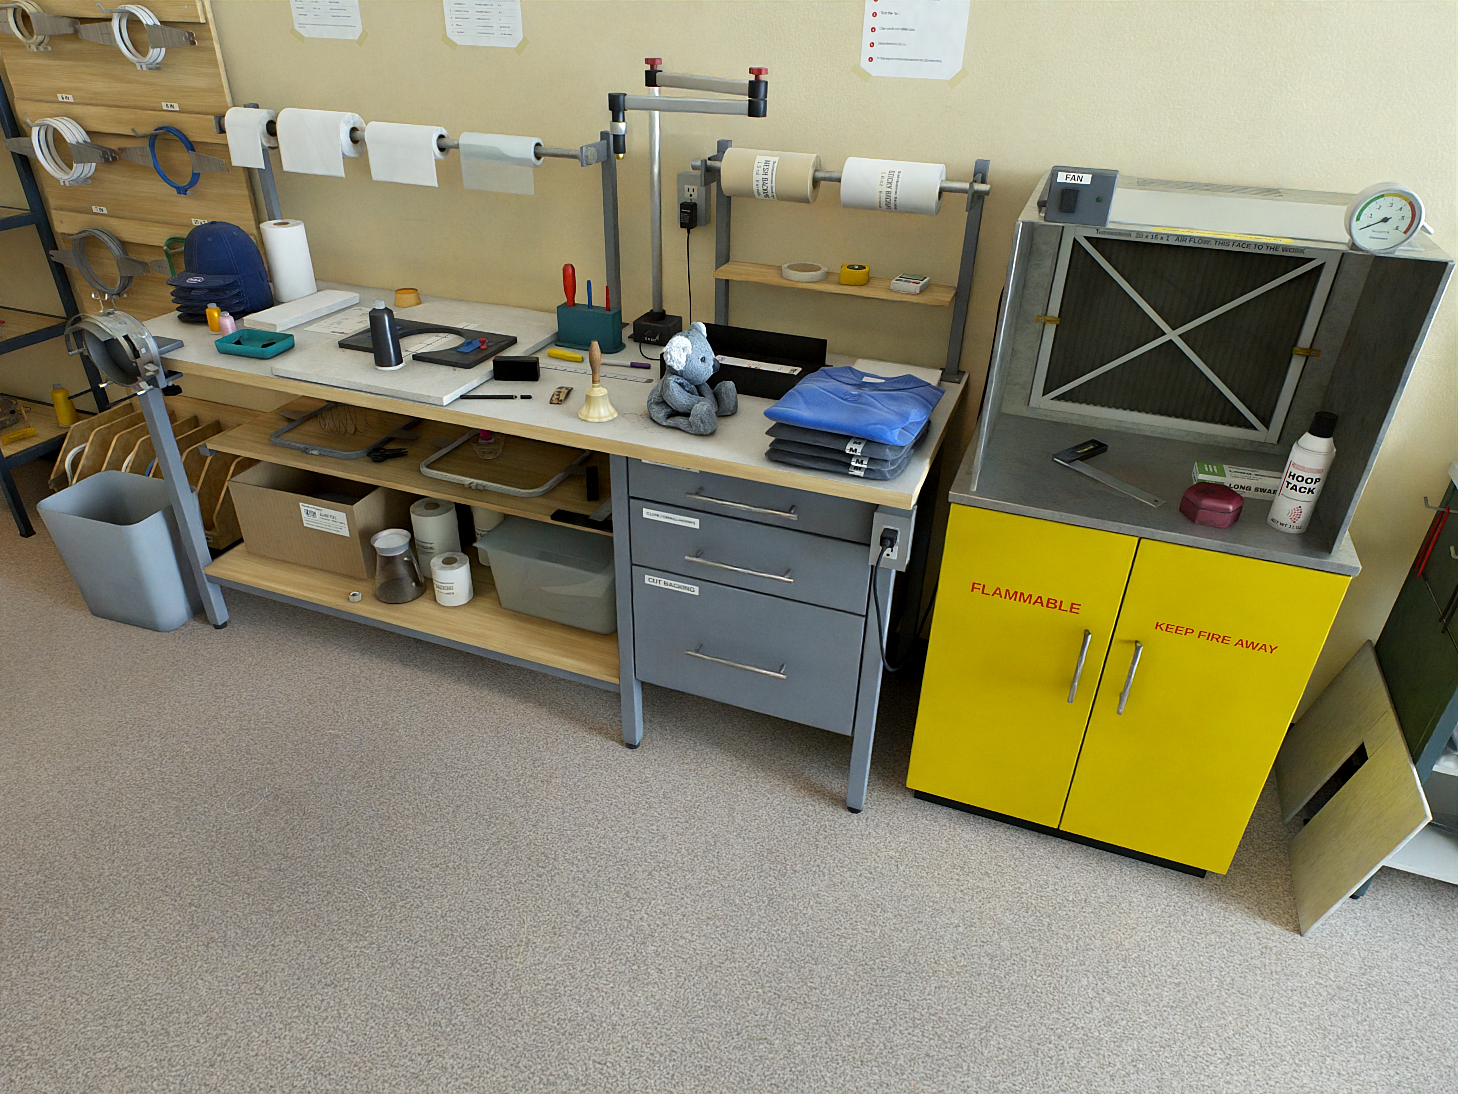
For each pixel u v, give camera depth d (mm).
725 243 2295
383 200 2656
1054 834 2211
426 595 2629
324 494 2962
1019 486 1853
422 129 2315
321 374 2120
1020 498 1810
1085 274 1946
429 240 2664
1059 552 1808
